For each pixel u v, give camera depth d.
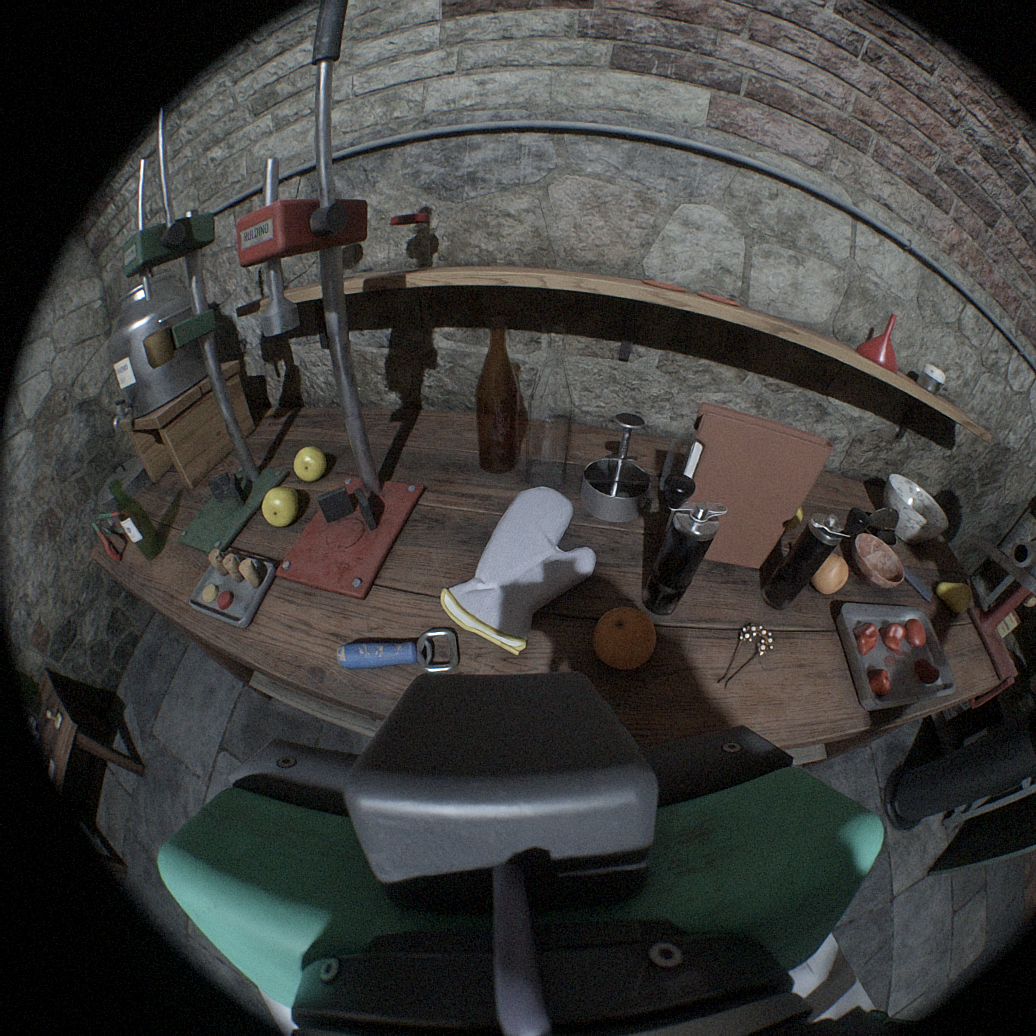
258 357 0.638
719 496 0.455
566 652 0.398
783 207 0.434
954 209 0.284
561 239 0.529
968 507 0.875
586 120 0.353
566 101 0.322
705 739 0.068
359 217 0.246
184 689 0.717
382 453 0.630
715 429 0.393
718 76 0.247
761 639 0.439
